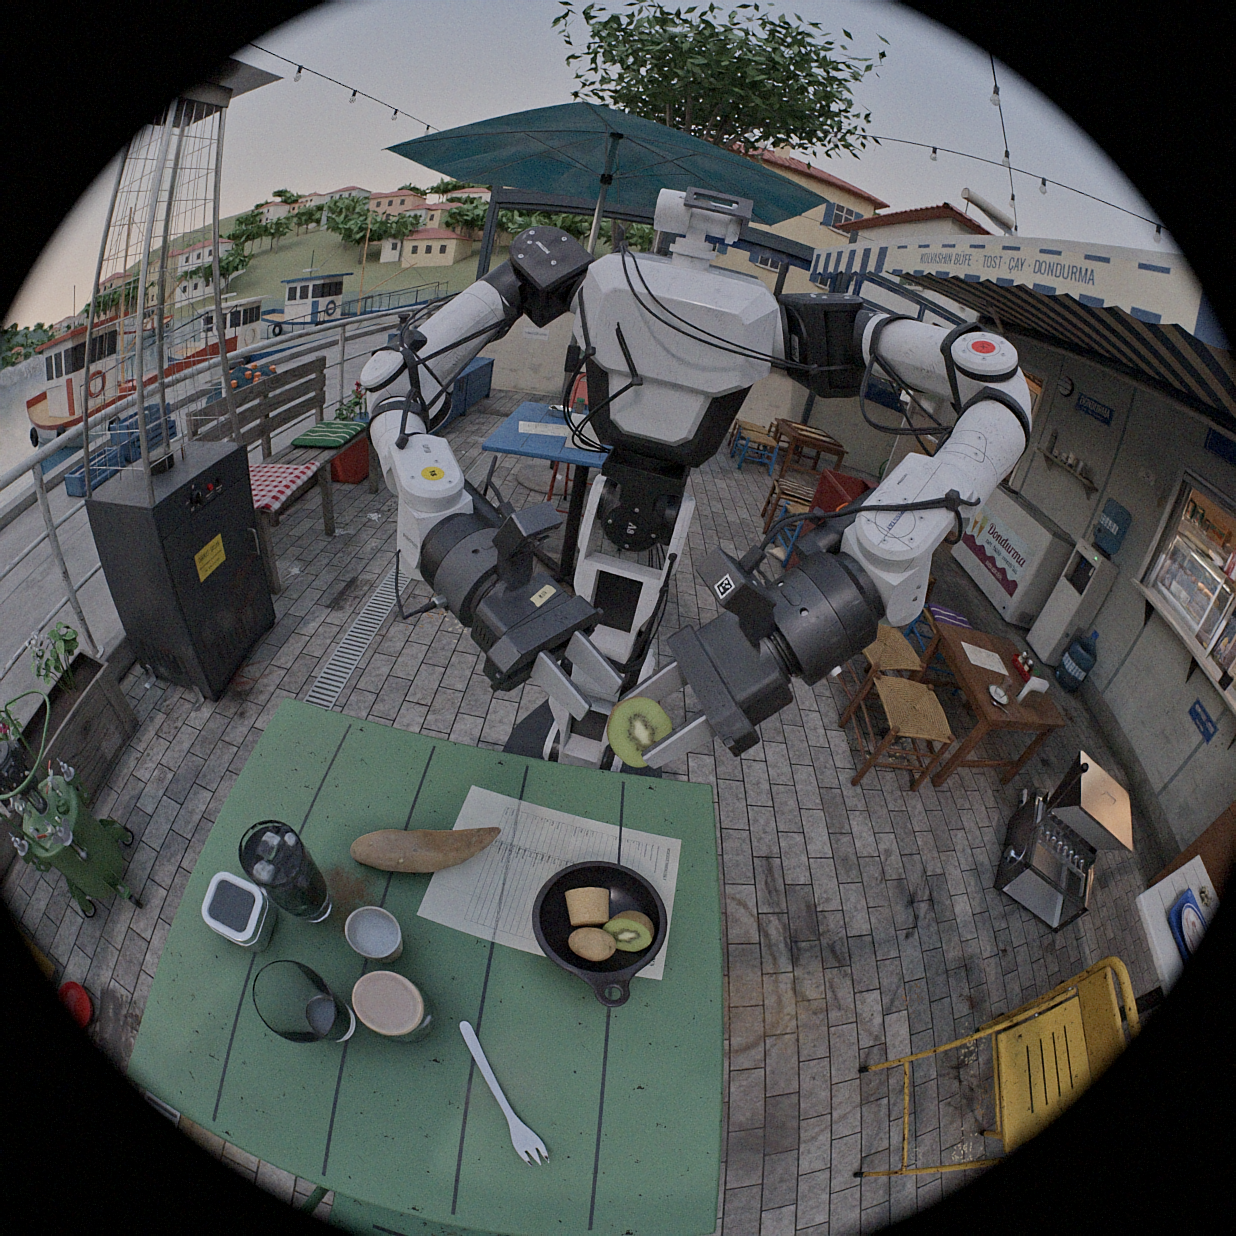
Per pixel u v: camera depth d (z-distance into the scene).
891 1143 0.559
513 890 0.551
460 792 0.650
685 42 2.755
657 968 0.494
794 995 1.033
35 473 0.709
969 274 1.561
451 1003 0.413
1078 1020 0.465
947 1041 0.826
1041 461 3.180
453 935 0.484
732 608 0.325
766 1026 0.954
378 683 1.701
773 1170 0.559
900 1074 0.765
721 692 0.367
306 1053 0.299
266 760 0.599
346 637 1.841
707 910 0.567
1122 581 2.203
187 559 1.165
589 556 0.918
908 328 0.460
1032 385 4.356
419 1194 0.190
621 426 0.695
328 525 2.355
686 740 0.386
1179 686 1.514
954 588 3.375
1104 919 1.061
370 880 0.512
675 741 0.382
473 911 0.516
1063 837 1.251
